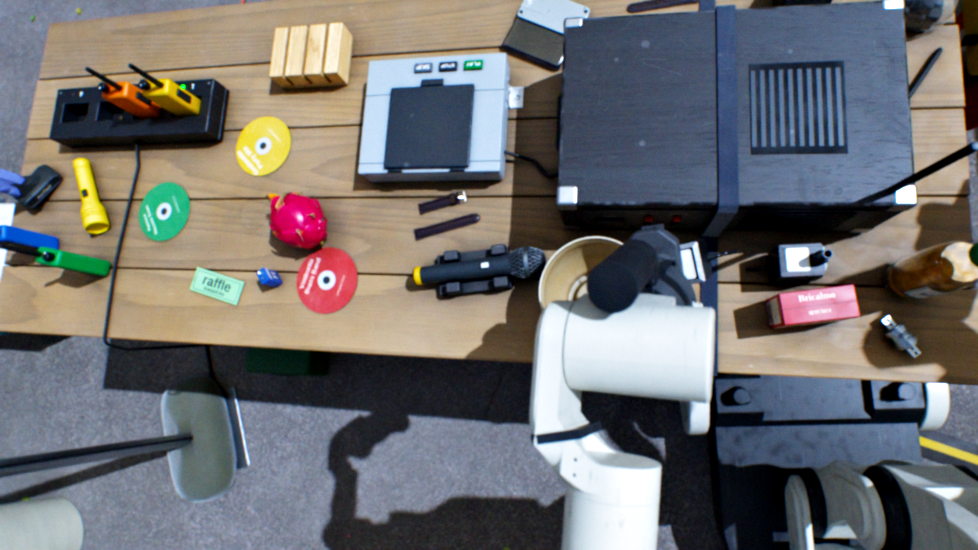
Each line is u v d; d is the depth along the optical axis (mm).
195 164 1102
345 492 1699
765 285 858
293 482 1737
